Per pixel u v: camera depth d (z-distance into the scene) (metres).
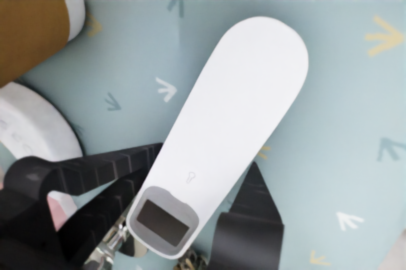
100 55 0.179
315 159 0.154
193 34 0.146
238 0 0.128
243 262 0.086
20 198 0.116
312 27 0.122
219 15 0.135
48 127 0.215
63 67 0.199
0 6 0.118
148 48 0.162
